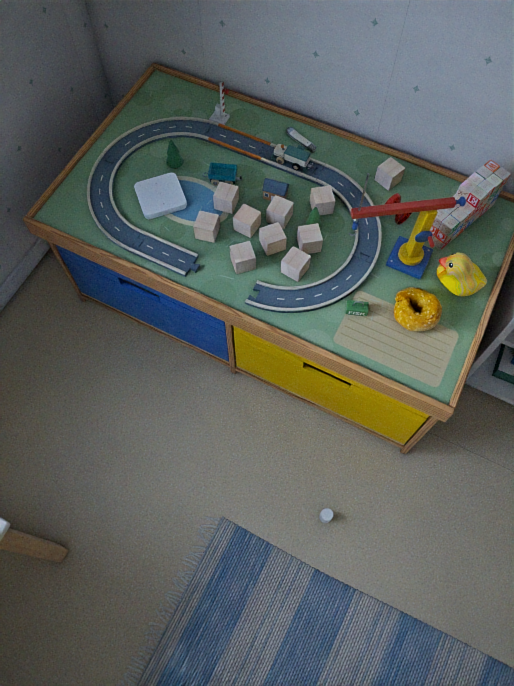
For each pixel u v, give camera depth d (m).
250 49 1.494
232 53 1.534
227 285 1.371
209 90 1.641
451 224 1.332
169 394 1.745
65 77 1.686
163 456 1.666
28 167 1.709
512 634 1.464
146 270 1.376
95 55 1.766
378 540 1.566
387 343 1.306
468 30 1.182
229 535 1.569
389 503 1.607
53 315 1.859
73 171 1.520
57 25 1.563
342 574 1.530
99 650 1.455
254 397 1.740
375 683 1.417
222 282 1.375
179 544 1.564
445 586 1.515
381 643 1.455
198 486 1.630
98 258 1.422
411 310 1.293
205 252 1.410
